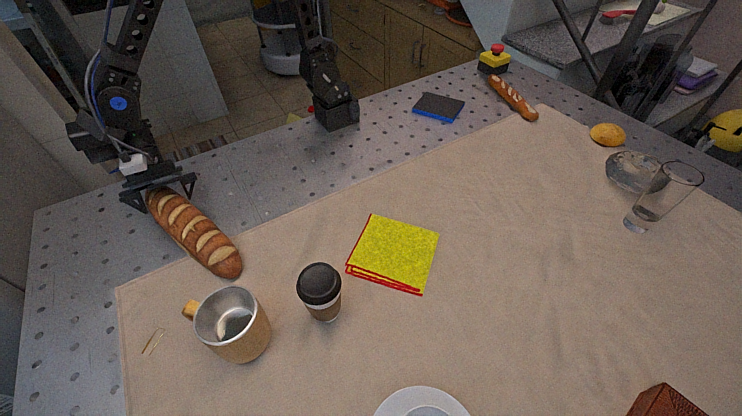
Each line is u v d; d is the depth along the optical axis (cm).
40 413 47.1
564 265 60.2
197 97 237.6
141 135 63.0
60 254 65.2
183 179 66.9
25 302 58.6
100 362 51.5
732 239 62.8
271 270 61.3
